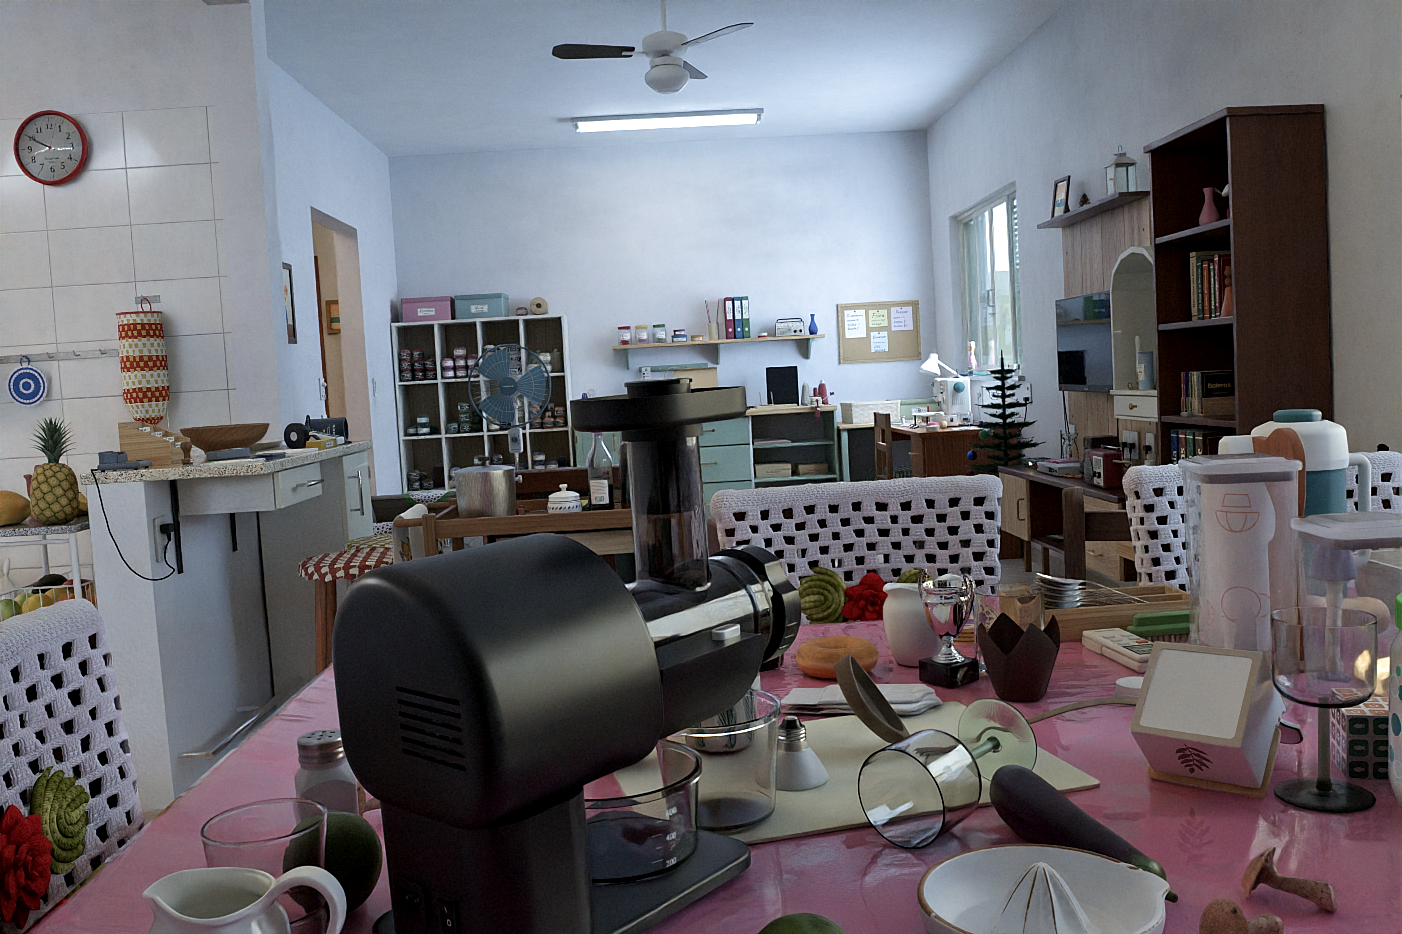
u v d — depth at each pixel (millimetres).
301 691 1419
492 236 8320
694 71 5256
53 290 4044
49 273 4039
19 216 4022
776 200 8381
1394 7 3083
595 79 6482
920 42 6089
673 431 885
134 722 3013
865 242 8426
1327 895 743
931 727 1181
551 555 785
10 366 4056
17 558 4104
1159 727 952
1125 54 4863
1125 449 5027
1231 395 3869
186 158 4031
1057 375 5964
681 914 808
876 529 1753
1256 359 3478
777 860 889
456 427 8116
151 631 2998
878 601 1731
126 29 3993
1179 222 4003
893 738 1098
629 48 4876
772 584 961
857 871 861
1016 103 6336
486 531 3025
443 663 683
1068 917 702
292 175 5966
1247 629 1357
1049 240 5956
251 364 4091
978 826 931
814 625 1632
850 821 947
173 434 3301
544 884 715
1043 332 6139
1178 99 4407
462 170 8280
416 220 8291
